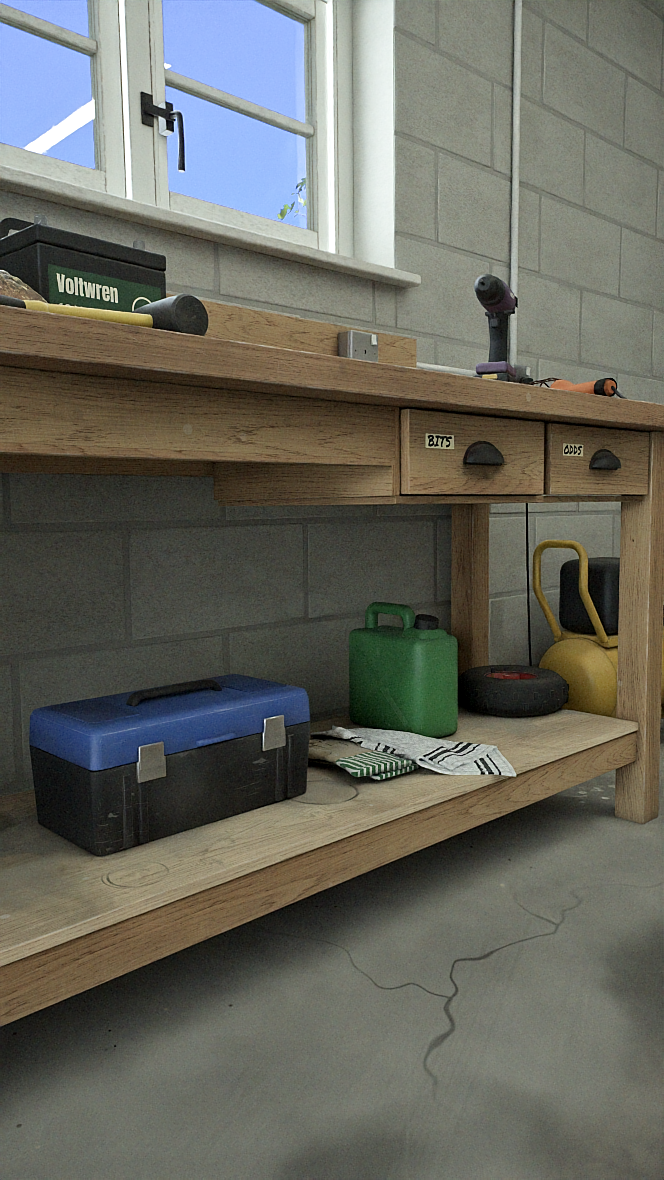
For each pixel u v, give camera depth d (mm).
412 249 2134
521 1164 951
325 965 1358
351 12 2133
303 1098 1057
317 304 1937
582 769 1782
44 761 1293
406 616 1831
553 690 1964
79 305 1132
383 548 2135
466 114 2236
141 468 1571
